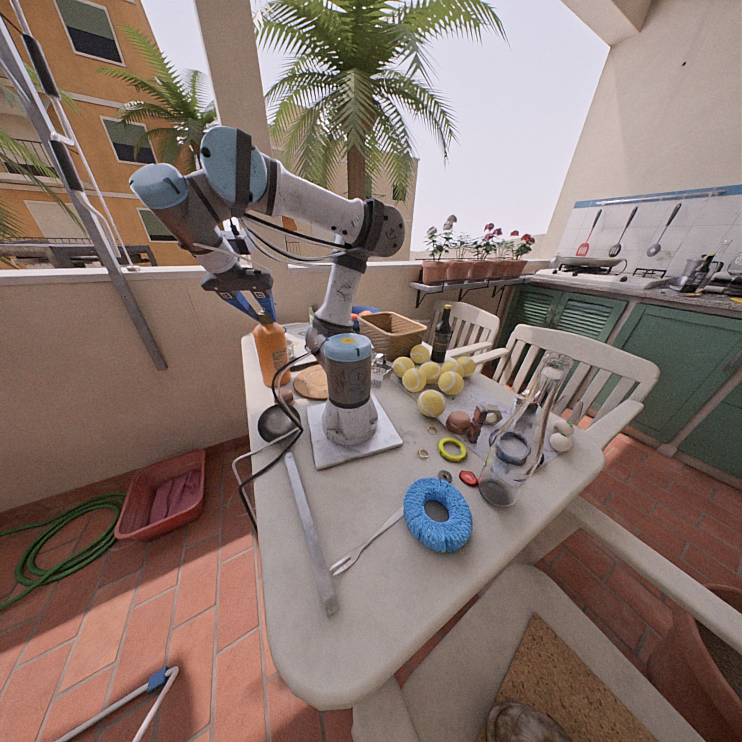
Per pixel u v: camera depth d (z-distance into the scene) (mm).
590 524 427
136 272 832
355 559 303
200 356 1056
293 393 627
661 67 1416
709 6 1250
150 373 991
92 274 783
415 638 245
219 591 805
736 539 985
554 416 567
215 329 1038
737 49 1210
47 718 588
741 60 1207
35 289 742
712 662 491
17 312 745
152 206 295
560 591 508
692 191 1408
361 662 230
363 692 216
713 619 321
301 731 579
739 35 1198
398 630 249
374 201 331
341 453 441
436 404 514
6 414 834
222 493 1115
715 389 1157
